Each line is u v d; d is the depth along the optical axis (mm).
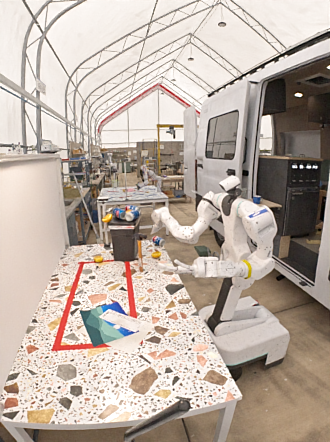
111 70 9070
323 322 2015
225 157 3408
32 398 634
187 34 10183
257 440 1036
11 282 911
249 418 1198
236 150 2729
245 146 2732
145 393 710
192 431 1144
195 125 4746
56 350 880
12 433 552
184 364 840
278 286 2737
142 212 6442
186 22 8492
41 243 1372
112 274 1555
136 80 13628
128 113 19199
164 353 899
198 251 3703
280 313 2238
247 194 2897
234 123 3164
